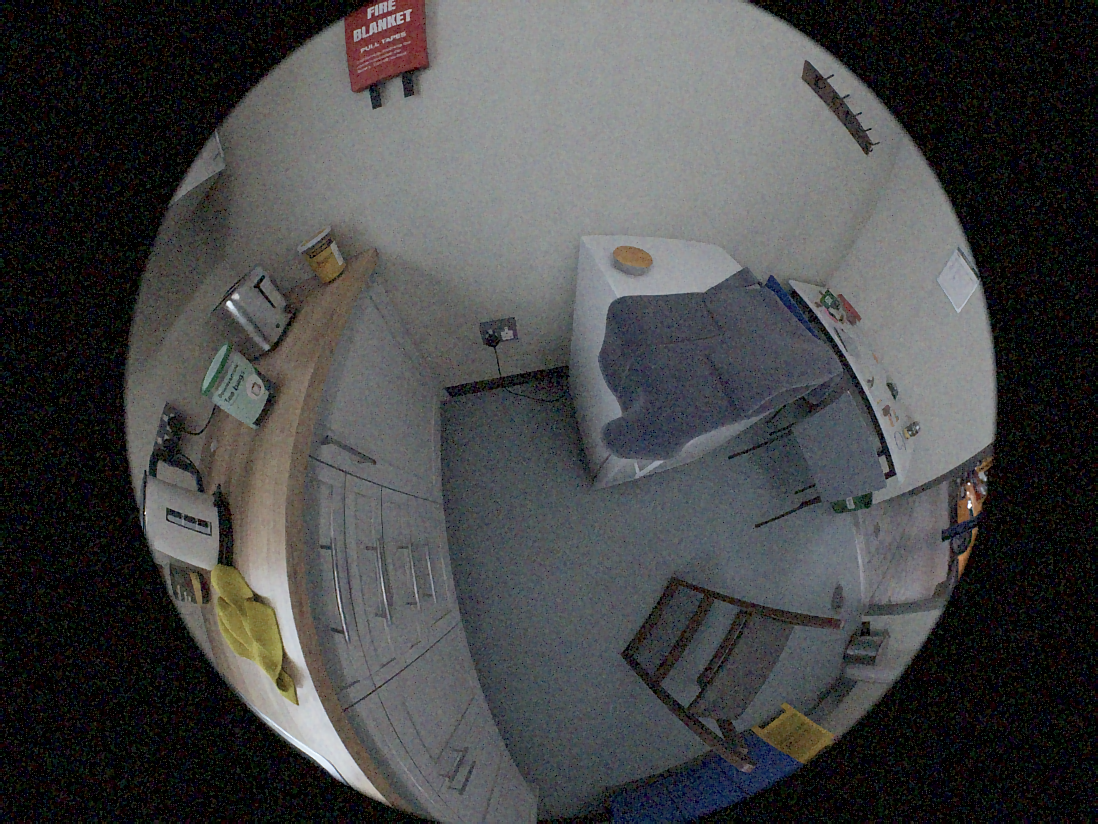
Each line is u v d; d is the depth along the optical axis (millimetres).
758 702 398
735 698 271
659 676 493
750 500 1061
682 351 406
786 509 1014
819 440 641
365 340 565
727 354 410
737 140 378
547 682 648
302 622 130
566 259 768
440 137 341
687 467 1162
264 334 297
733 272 600
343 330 454
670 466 1038
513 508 1057
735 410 360
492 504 1061
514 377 1299
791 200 534
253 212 202
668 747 348
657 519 1039
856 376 637
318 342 345
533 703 579
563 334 1104
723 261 630
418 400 901
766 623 402
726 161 455
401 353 796
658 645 733
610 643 754
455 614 663
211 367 140
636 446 411
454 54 151
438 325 881
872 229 458
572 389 1217
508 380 1310
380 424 602
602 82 274
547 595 871
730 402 366
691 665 652
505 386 1353
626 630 784
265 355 336
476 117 322
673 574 907
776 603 747
